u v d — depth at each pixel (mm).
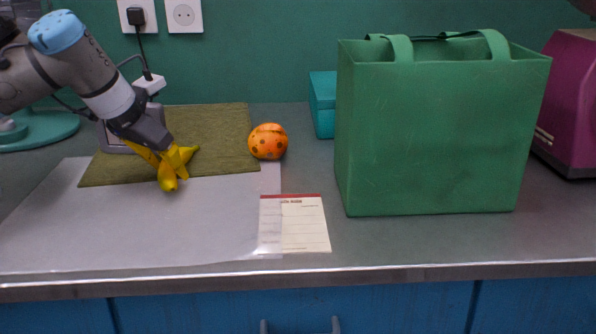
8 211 682
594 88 712
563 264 581
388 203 656
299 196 714
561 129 760
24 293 544
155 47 1093
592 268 587
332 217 666
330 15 1087
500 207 673
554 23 1134
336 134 740
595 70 706
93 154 864
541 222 656
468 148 619
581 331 661
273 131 808
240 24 1082
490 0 1097
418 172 634
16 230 637
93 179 764
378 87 573
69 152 872
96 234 628
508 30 1133
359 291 598
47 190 739
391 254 588
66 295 549
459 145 615
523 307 631
